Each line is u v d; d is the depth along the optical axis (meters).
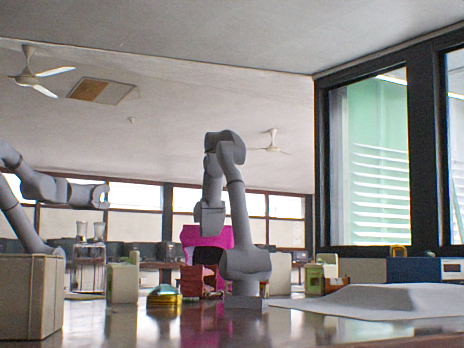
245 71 4.912
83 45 4.799
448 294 1.430
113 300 1.451
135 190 12.246
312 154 9.769
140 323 1.035
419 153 3.709
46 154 8.533
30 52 5.244
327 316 1.189
